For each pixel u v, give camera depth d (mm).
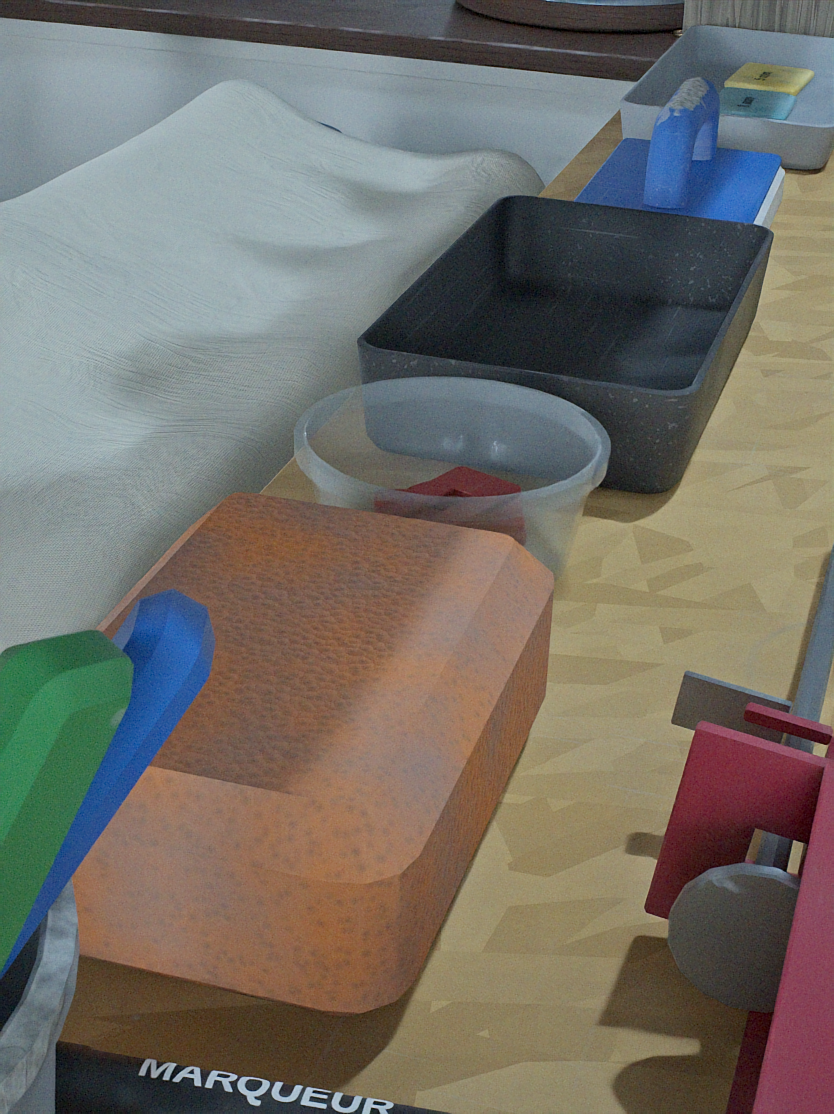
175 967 428
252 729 434
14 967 288
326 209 1274
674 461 685
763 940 414
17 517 856
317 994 419
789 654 594
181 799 415
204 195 1241
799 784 435
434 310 787
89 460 915
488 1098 414
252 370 1015
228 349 1039
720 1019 440
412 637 475
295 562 509
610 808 515
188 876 414
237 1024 433
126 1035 428
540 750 540
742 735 437
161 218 1190
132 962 431
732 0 1337
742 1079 416
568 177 1073
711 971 422
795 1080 342
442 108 1680
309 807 410
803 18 1328
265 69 1715
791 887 406
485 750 468
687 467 719
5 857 205
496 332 832
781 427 758
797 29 1332
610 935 466
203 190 1247
